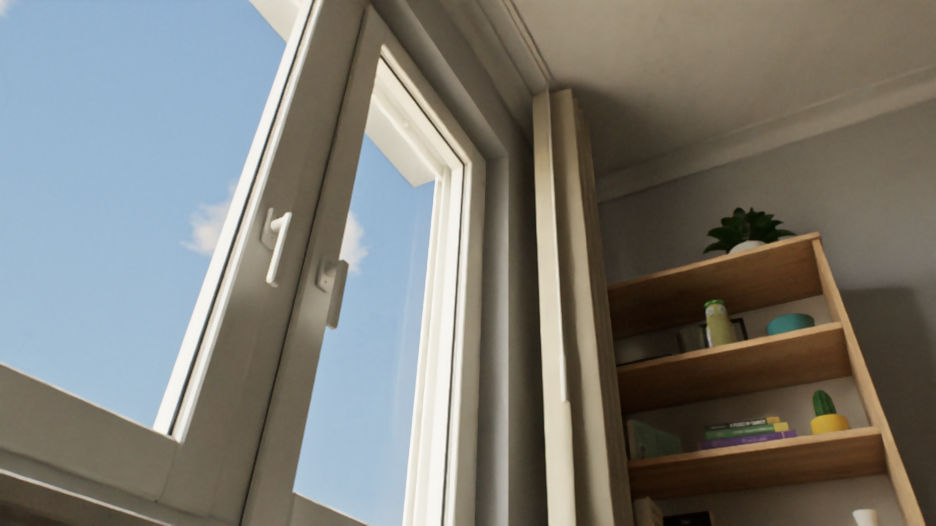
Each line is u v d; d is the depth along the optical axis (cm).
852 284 191.6
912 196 197.2
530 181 222.6
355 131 139.6
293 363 103.1
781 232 197.2
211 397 87.2
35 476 67.1
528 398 168.9
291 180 115.3
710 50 209.9
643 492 179.4
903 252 189.4
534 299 193.7
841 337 161.1
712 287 192.5
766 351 168.1
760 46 208.0
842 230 202.3
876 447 147.4
